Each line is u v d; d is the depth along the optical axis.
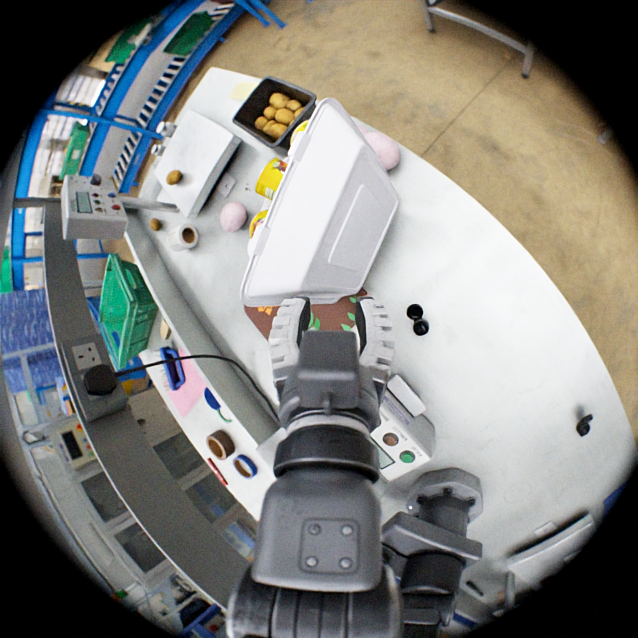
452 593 0.180
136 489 0.271
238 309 0.598
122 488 0.256
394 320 0.437
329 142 0.191
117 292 0.910
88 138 1.431
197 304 0.670
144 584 0.718
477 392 0.383
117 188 2.225
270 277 0.228
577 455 0.283
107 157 2.967
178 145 0.564
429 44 0.856
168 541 0.240
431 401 0.424
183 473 2.000
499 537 0.365
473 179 0.986
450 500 0.360
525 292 0.326
